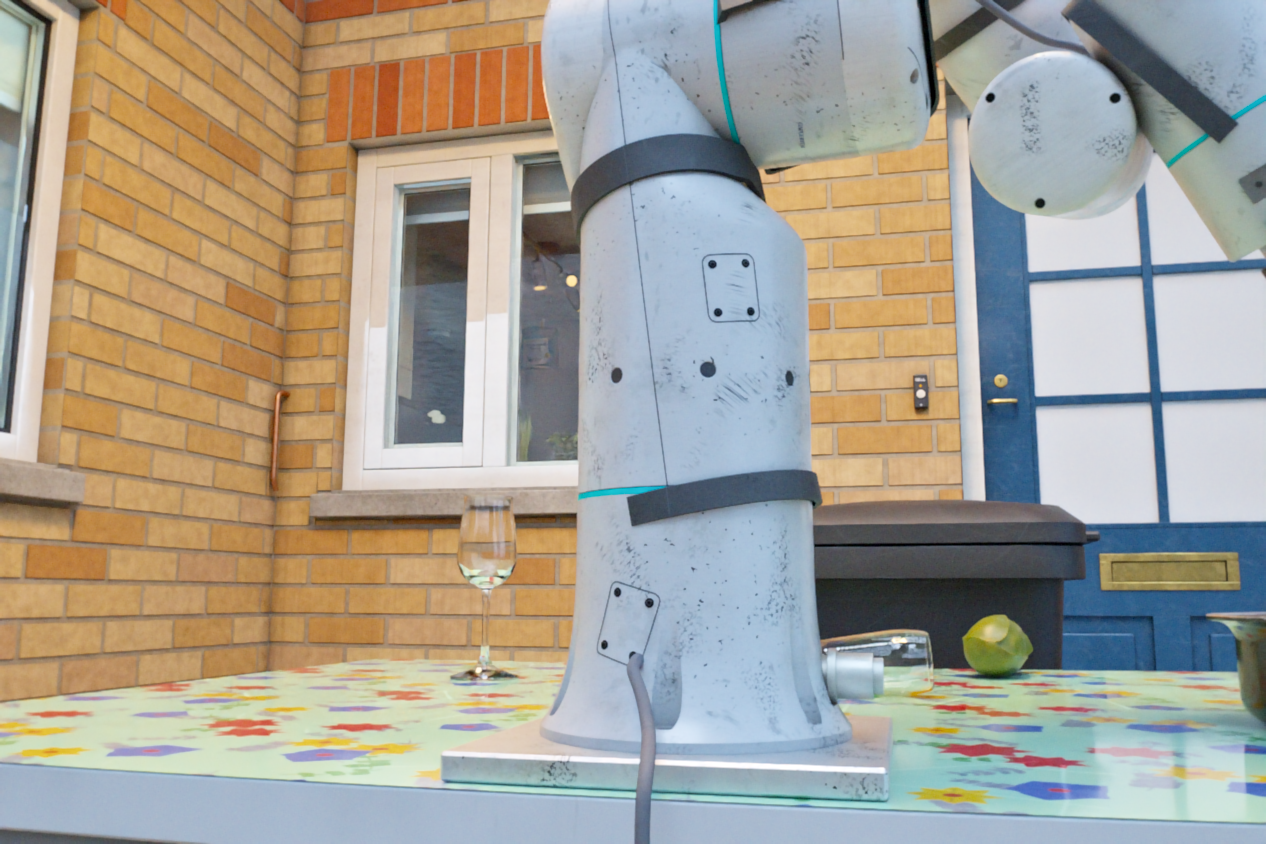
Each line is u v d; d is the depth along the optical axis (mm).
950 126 2727
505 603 2659
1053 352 2626
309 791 485
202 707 785
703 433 521
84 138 2219
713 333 528
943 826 423
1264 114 605
